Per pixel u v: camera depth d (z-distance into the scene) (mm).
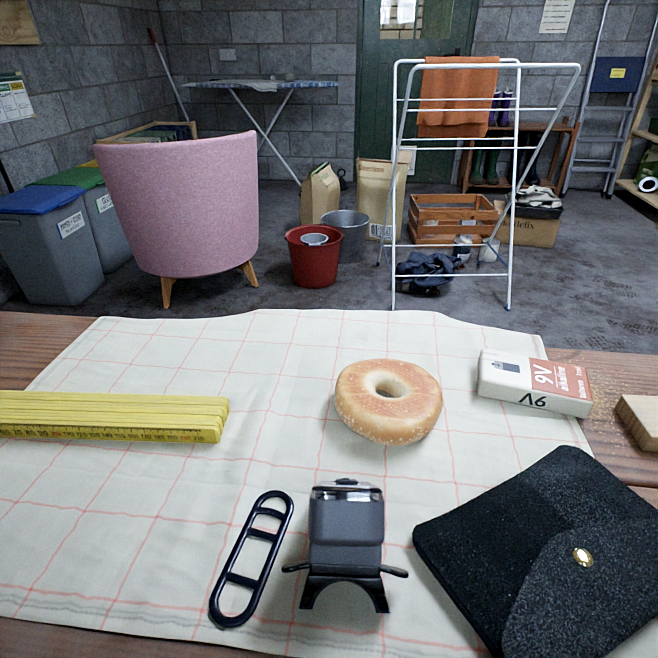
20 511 266
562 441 309
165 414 312
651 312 2096
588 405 317
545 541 235
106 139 2875
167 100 3706
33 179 2340
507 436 314
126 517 262
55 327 441
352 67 3537
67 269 2073
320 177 2616
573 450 292
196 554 242
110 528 256
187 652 205
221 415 312
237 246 2059
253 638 208
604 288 2302
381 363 344
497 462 294
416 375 332
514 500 256
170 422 304
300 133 3885
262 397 346
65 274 2071
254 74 3659
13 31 2135
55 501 272
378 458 298
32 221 1893
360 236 2496
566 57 3318
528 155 3659
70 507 268
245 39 3519
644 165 3410
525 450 303
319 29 3417
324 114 3768
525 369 346
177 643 208
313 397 348
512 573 221
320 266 2221
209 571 235
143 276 2454
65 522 260
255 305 2175
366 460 296
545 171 3807
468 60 1941
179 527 256
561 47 3286
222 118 3895
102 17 2809
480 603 210
